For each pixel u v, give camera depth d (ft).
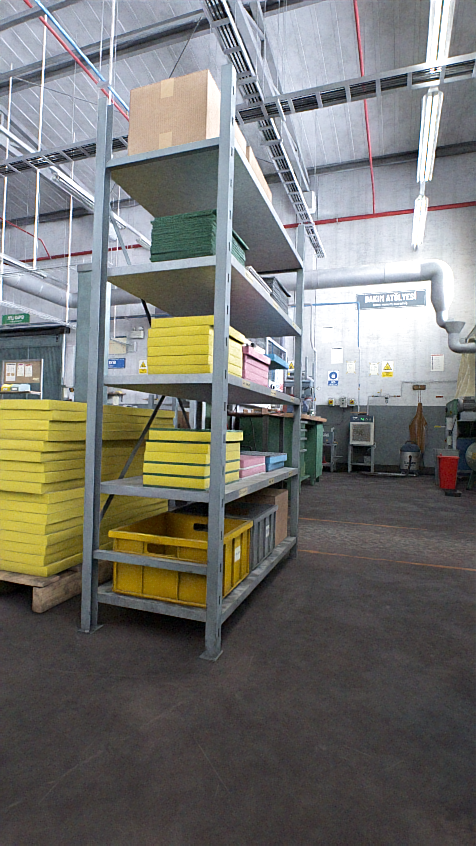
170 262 4.847
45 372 34.173
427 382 25.395
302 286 8.081
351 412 25.817
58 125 25.178
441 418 25.111
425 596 6.300
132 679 4.032
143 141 4.992
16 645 4.580
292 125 23.144
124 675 4.094
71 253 33.360
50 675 4.050
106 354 14.929
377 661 4.467
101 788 2.786
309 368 27.683
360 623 5.359
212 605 4.457
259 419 15.146
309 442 18.904
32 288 24.752
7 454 5.731
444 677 4.189
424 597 6.261
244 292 5.588
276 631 5.092
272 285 7.085
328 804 2.711
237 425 14.763
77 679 4.001
